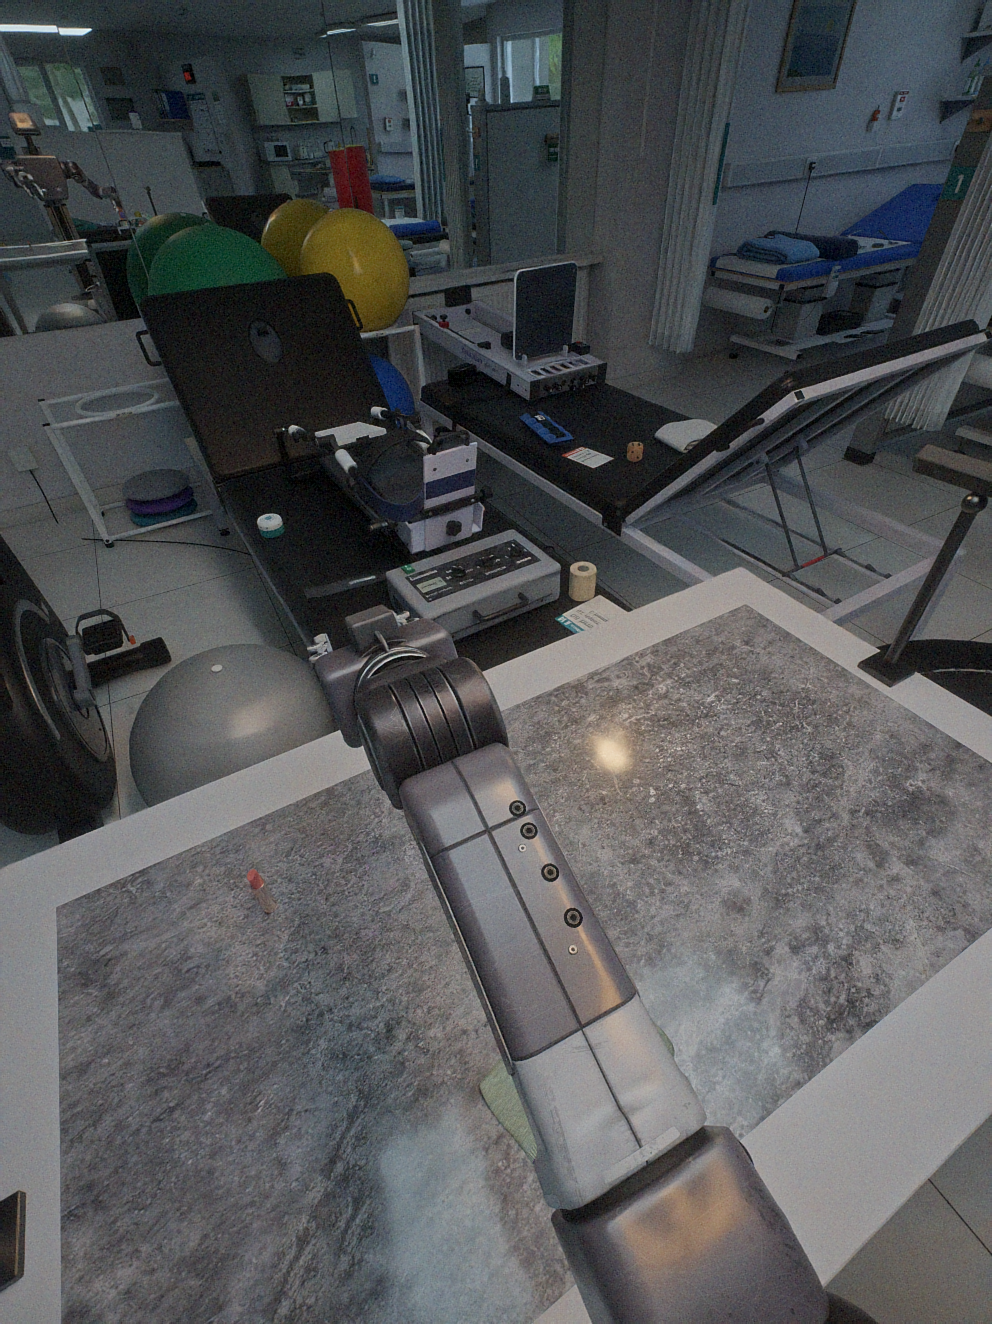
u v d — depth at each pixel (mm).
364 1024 634
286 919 720
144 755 1336
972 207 2362
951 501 2842
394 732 311
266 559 1714
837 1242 505
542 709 959
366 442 1757
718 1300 192
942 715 922
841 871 741
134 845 803
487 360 2680
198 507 3072
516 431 2320
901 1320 959
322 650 540
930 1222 1038
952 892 717
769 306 3795
